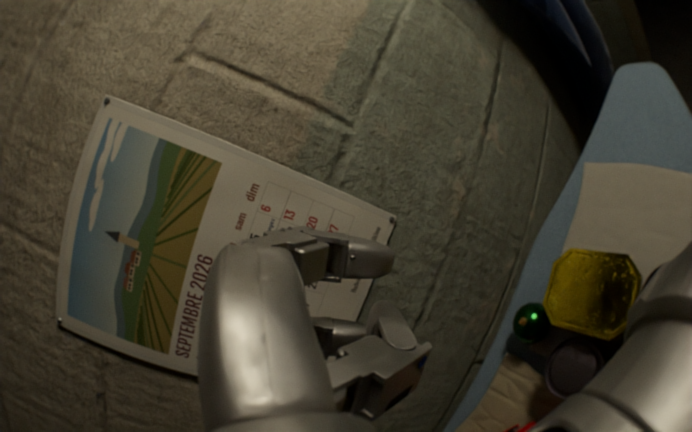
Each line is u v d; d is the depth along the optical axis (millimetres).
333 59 290
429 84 343
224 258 98
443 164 369
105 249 210
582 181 332
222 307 75
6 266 149
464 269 416
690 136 167
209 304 79
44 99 156
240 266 94
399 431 424
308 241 145
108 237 211
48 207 178
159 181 229
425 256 377
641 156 244
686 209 170
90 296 204
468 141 384
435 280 392
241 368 63
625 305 182
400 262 360
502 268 463
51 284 183
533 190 482
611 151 293
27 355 160
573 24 355
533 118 465
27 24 117
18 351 153
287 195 284
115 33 181
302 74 278
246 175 264
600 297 212
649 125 232
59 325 188
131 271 225
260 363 66
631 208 250
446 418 484
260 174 270
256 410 55
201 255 255
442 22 341
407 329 127
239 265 95
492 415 327
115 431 221
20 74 131
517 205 461
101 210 204
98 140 193
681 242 171
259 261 101
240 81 253
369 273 165
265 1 245
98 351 213
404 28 318
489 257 440
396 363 100
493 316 477
